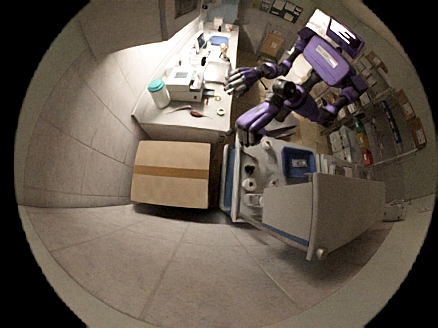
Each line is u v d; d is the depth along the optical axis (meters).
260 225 0.351
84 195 0.297
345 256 0.170
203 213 0.958
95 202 0.365
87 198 0.313
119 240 0.210
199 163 0.635
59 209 0.139
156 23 0.158
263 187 0.656
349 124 1.707
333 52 0.485
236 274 0.190
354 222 0.162
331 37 0.406
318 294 0.089
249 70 0.651
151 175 0.578
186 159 0.628
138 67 0.492
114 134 0.483
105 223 0.264
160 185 0.575
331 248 0.141
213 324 0.064
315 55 0.659
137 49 0.398
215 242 0.368
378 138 0.987
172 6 0.131
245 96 1.996
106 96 0.347
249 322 0.067
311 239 0.145
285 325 0.050
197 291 0.128
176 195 0.580
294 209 0.205
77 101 0.194
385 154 0.900
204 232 0.466
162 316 0.059
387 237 0.125
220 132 0.784
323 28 3.089
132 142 0.677
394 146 0.699
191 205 0.581
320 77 0.794
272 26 1.590
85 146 0.295
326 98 1.942
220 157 1.666
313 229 0.148
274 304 0.096
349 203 0.168
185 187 0.597
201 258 0.247
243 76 0.621
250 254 0.292
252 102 1.988
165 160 0.610
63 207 0.168
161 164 0.601
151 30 0.177
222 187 0.654
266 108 0.463
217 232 0.488
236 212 0.604
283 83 0.406
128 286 0.087
